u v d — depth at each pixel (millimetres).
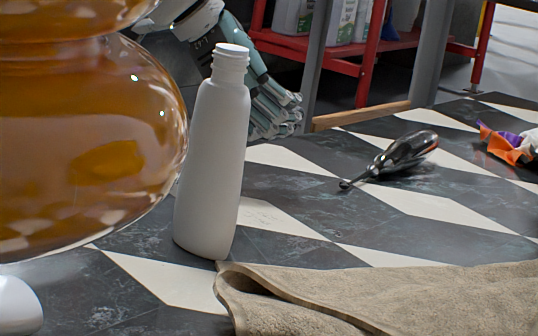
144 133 388
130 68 408
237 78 873
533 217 1135
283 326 755
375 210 1073
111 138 375
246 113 870
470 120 1483
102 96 380
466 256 996
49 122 360
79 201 366
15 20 354
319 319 768
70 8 362
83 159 365
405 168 1196
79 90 376
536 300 809
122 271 841
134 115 387
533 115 1575
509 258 1010
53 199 359
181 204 902
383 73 5941
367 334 770
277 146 1219
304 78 2497
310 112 2512
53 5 357
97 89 382
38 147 355
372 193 1120
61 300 778
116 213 382
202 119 880
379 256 960
